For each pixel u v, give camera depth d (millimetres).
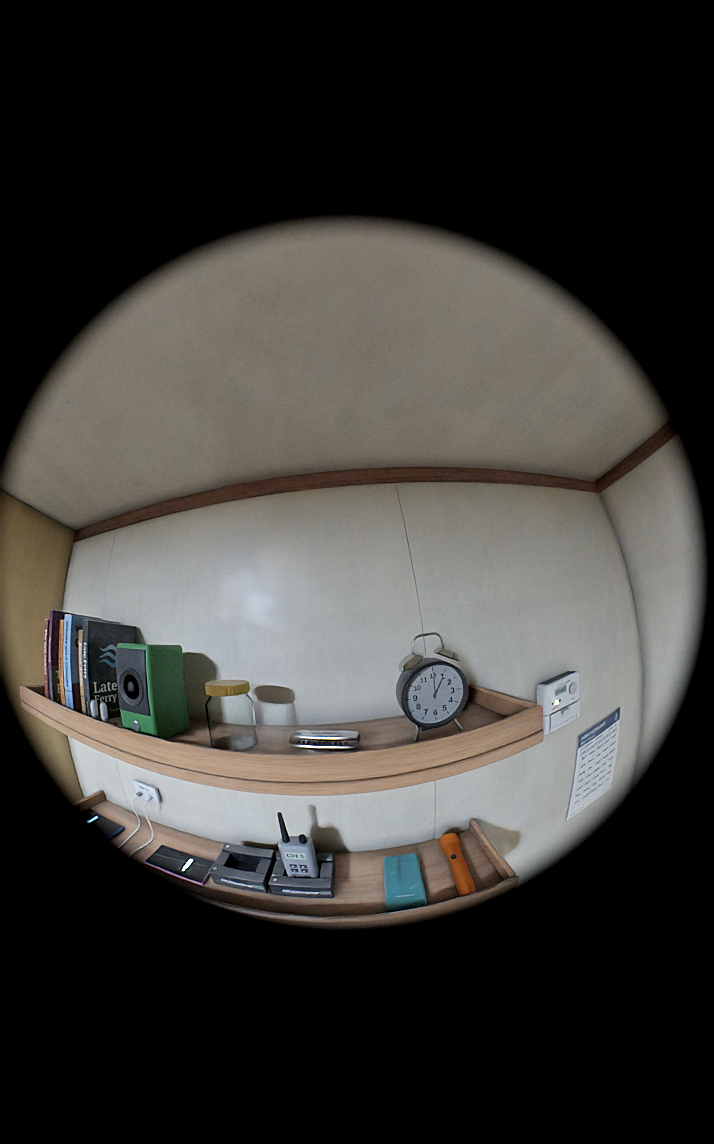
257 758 197
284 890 171
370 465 511
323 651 419
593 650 397
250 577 457
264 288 144
